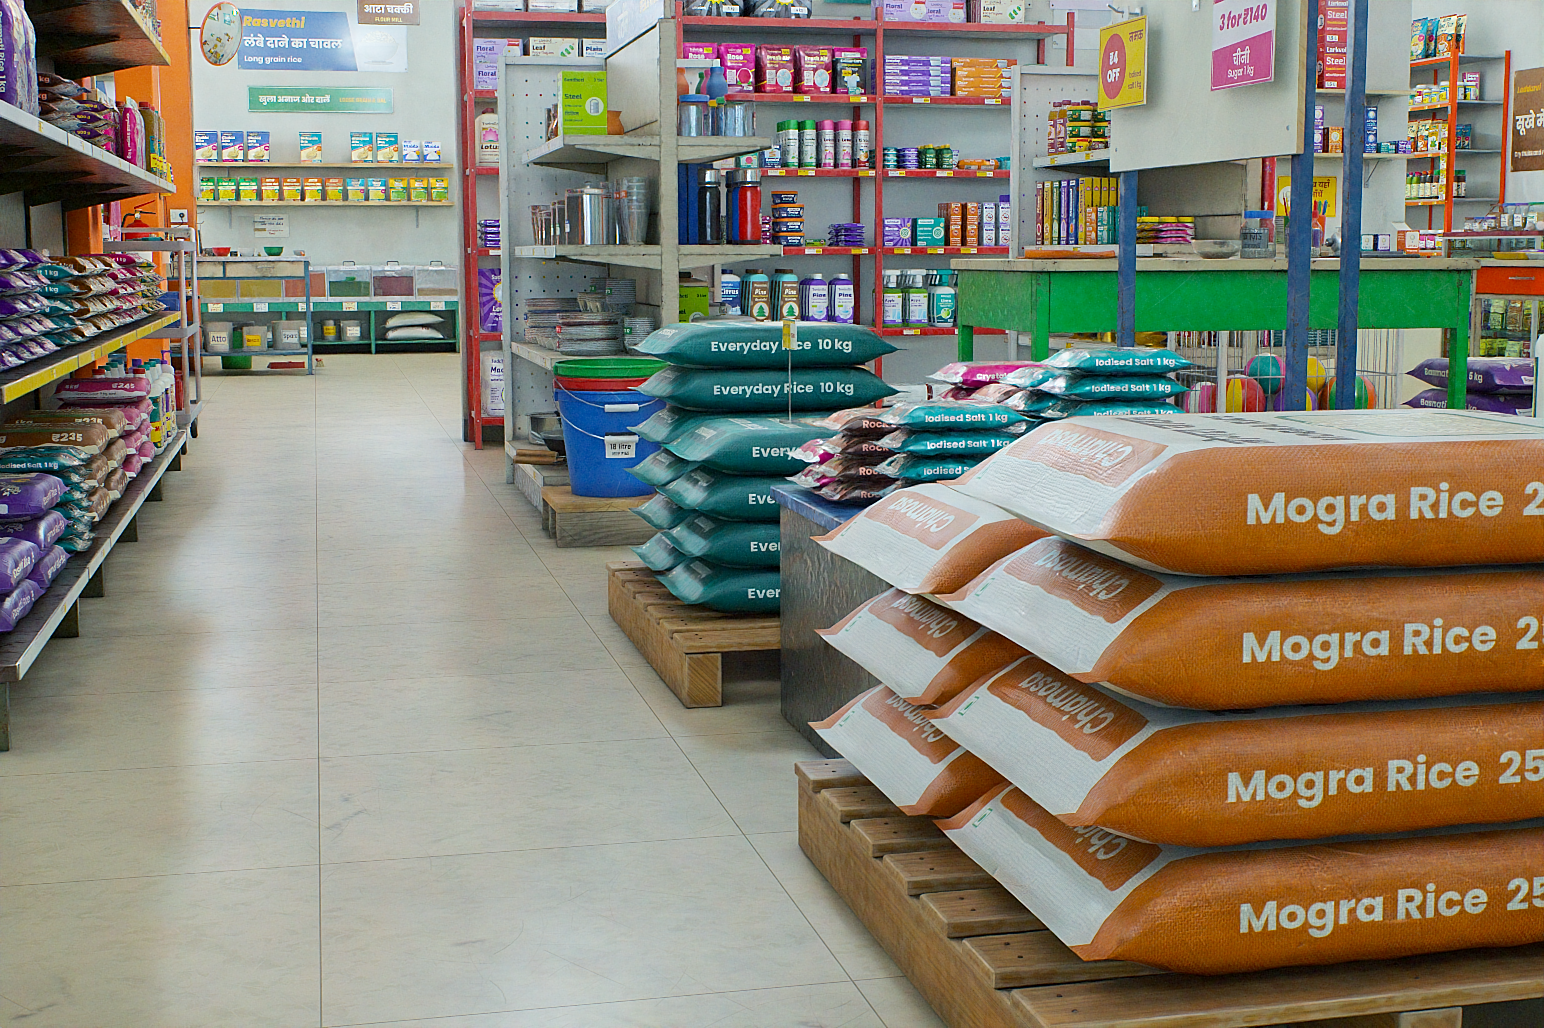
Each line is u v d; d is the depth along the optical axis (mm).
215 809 3014
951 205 8888
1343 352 3934
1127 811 1849
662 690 3826
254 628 4471
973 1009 2061
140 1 6635
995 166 8919
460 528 6085
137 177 6034
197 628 4473
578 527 5690
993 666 2351
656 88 6103
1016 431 3170
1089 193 7082
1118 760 1883
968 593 2245
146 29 6458
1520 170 12237
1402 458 1886
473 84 8307
